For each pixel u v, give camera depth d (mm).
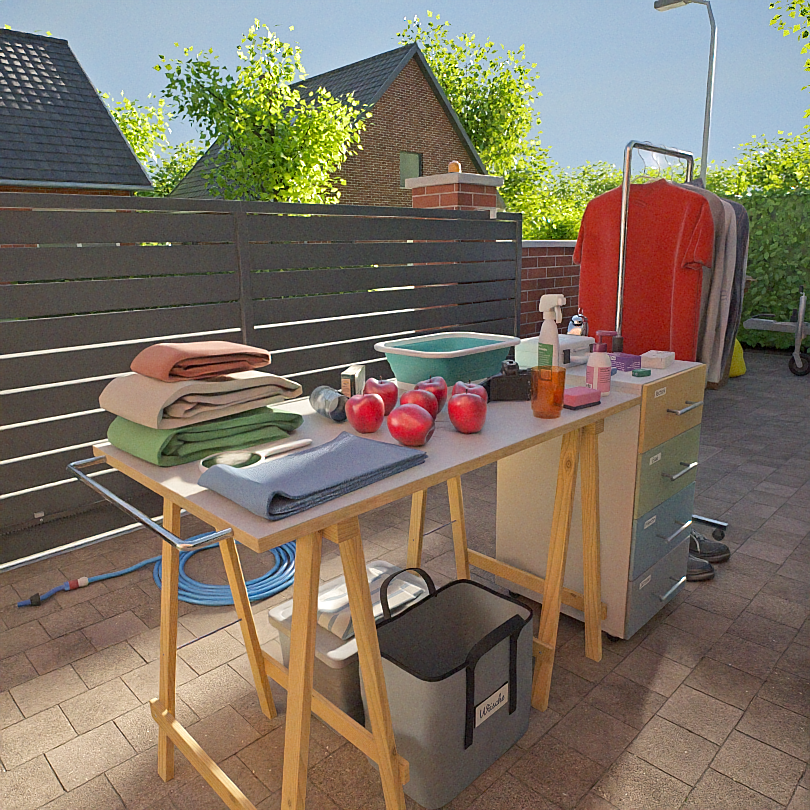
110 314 2518
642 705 1618
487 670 1352
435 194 4084
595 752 1469
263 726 1573
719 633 1911
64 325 2404
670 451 1809
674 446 1824
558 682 1714
